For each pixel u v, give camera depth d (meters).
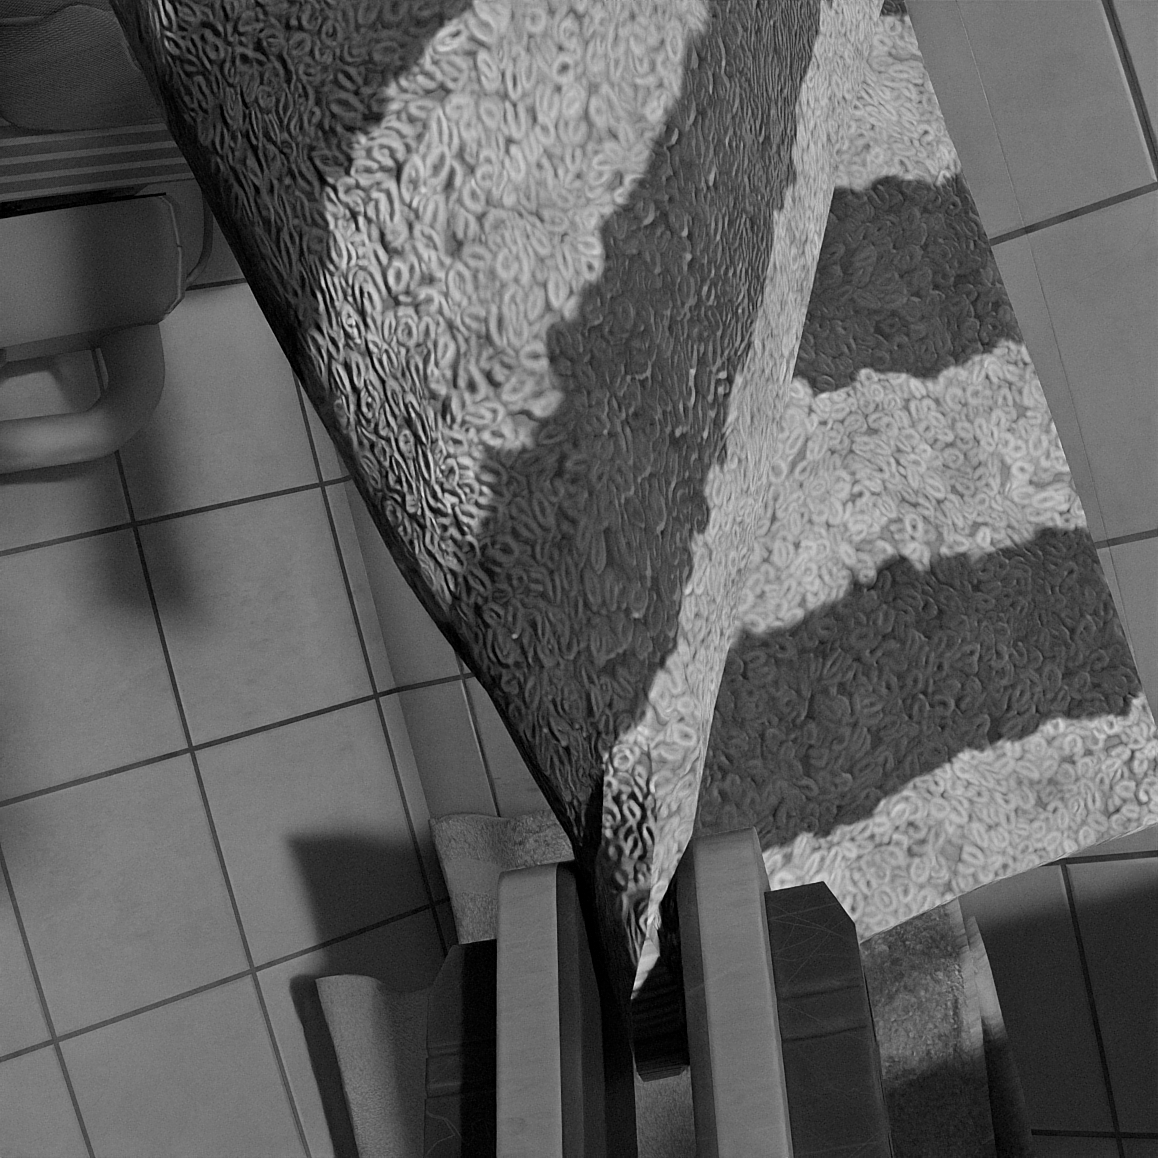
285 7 0.133
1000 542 0.187
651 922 0.151
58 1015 1.128
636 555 0.145
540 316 0.139
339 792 1.282
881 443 0.186
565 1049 0.143
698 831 0.172
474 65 0.134
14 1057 1.104
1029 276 0.864
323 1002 1.128
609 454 0.143
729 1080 0.137
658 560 0.147
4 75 0.735
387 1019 1.078
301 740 1.270
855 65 0.183
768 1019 0.140
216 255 1.282
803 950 0.149
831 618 0.181
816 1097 0.139
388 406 0.141
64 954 1.138
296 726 1.269
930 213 0.194
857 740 0.179
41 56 0.725
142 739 1.196
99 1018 1.145
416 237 0.137
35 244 1.012
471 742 1.270
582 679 0.146
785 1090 0.139
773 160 0.161
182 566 1.233
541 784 0.155
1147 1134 0.906
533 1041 0.144
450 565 0.144
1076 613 0.187
